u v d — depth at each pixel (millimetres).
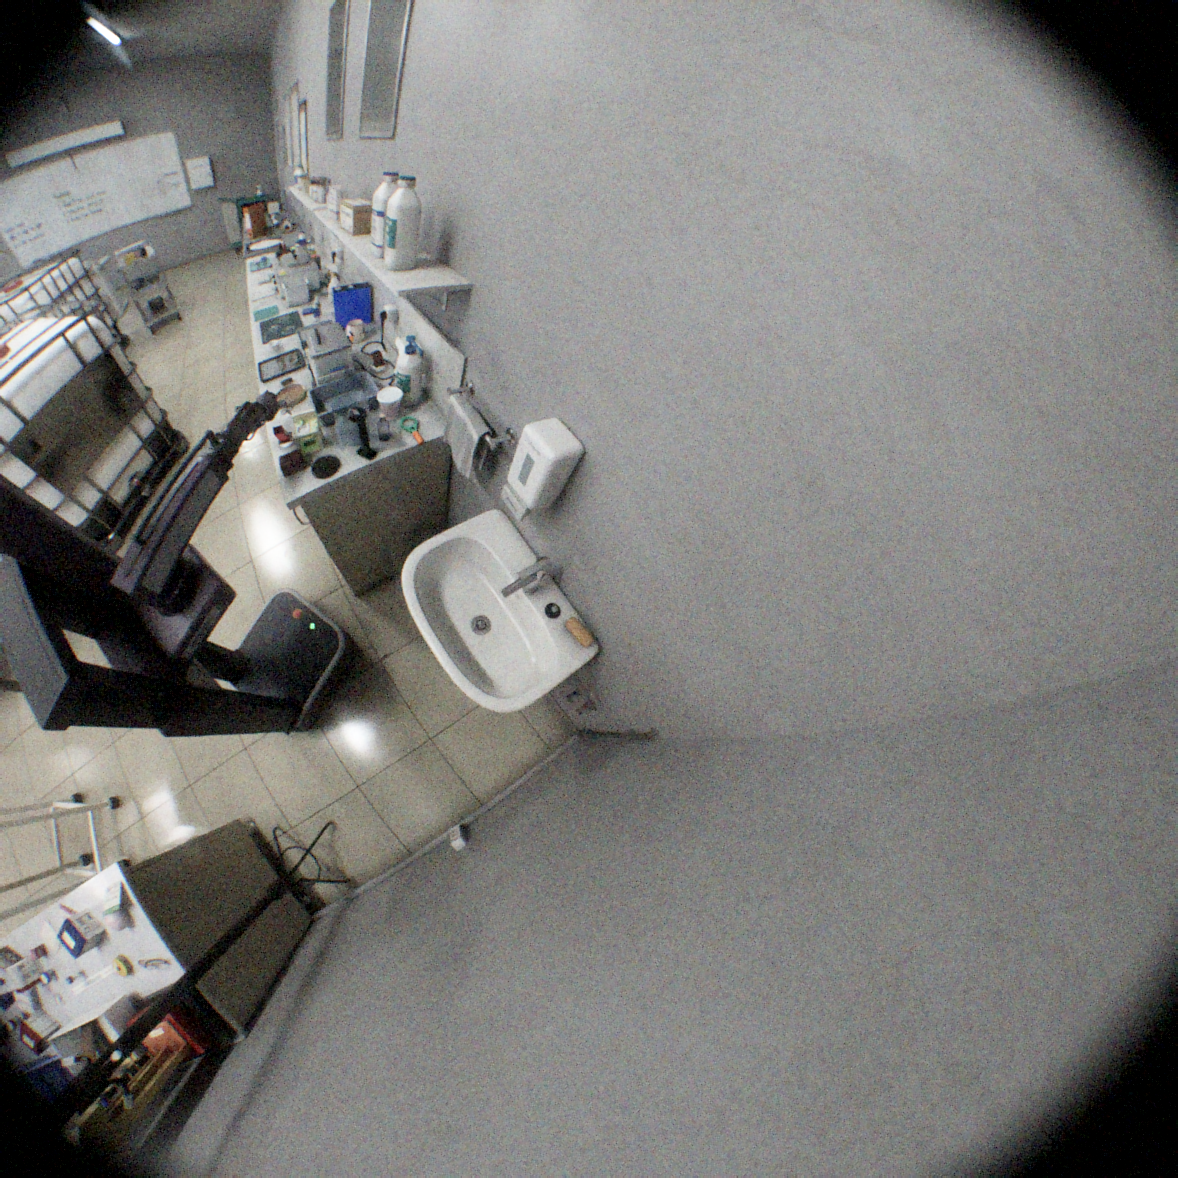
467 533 974
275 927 561
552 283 460
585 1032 192
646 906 390
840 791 348
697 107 124
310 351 735
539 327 548
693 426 450
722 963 220
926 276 118
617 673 1016
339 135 456
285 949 514
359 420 741
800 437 335
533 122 229
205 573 502
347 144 487
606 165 245
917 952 89
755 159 145
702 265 285
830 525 357
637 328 415
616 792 856
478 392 827
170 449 1155
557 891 546
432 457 1080
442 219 510
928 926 101
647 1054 138
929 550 253
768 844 364
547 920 462
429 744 1410
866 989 93
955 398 161
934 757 249
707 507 509
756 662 572
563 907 484
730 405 387
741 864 363
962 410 160
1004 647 190
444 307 714
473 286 597
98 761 544
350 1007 289
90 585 267
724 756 681
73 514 562
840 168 101
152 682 336
